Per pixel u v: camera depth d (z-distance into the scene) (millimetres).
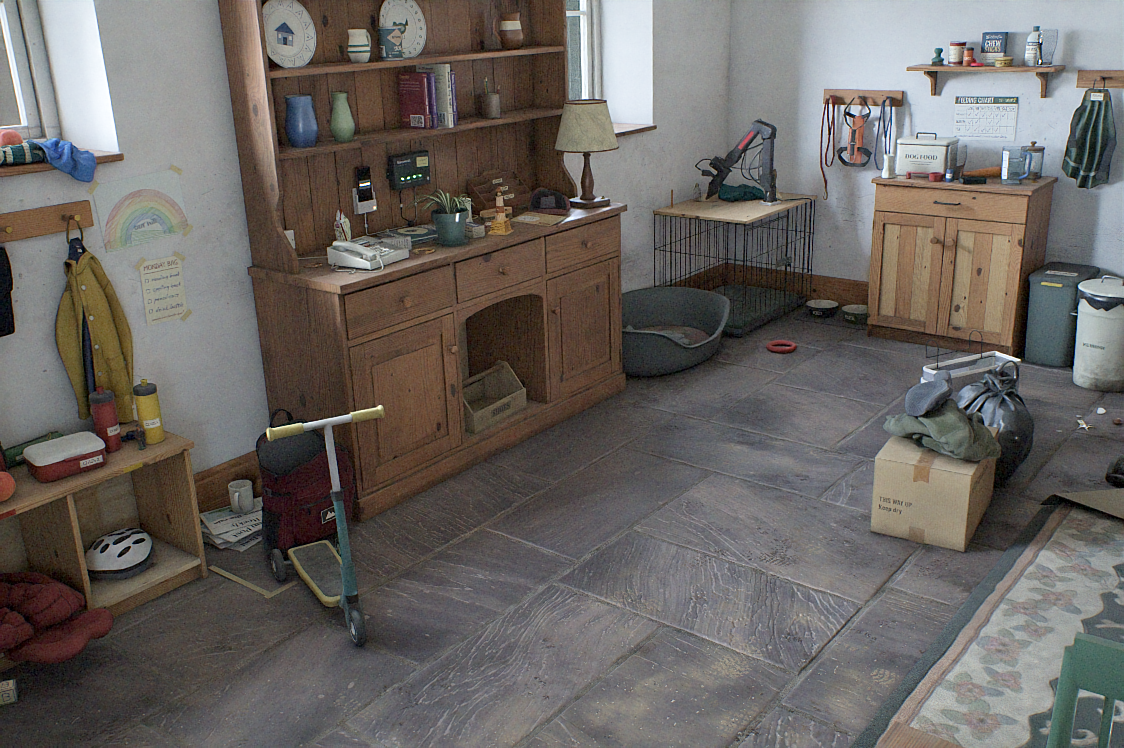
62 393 3378
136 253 3487
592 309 4698
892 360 5279
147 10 3374
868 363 5247
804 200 5896
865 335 5669
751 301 6091
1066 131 5168
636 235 5715
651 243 5843
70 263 3245
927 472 3473
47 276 3275
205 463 3838
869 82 5679
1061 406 4654
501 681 2910
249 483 3816
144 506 3585
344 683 2924
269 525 3530
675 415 4691
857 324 5838
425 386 3958
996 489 3923
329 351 3661
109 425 3238
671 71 5698
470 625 3171
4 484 2937
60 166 3197
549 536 3674
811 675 2897
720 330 5335
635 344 5052
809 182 6038
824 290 6140
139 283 3514
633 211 5652
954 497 3452
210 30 3554
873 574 3377
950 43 5291
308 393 3801
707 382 5066
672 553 3540
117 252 3436
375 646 3091
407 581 3422
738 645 3033
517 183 4742
